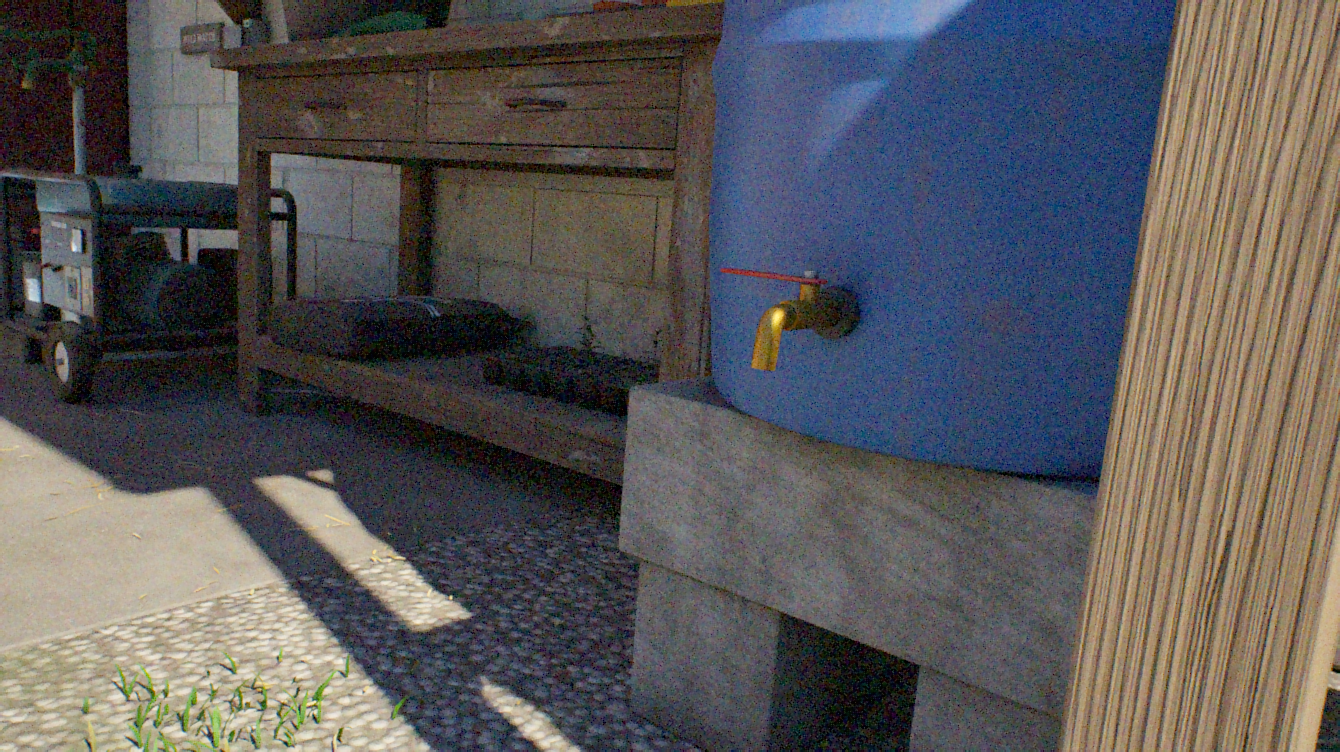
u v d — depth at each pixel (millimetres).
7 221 2721
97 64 3760
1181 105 394
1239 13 378
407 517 1733
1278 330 379
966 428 782
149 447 2043
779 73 829
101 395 2468
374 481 1928
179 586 1374
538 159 1645
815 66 795
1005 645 816
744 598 1004
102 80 3782
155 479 1837
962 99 732
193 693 1080
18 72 3568
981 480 817
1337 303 366
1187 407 402
